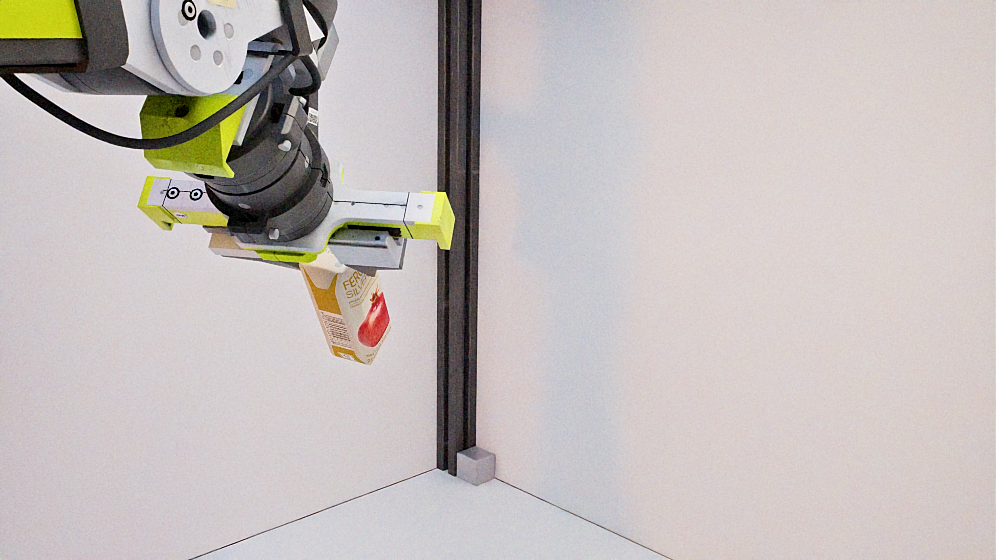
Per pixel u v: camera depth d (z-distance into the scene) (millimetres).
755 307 796
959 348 669
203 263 850
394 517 992
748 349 808
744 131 781
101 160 764
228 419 898
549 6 935
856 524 751
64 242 752
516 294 1032
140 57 303
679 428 879
